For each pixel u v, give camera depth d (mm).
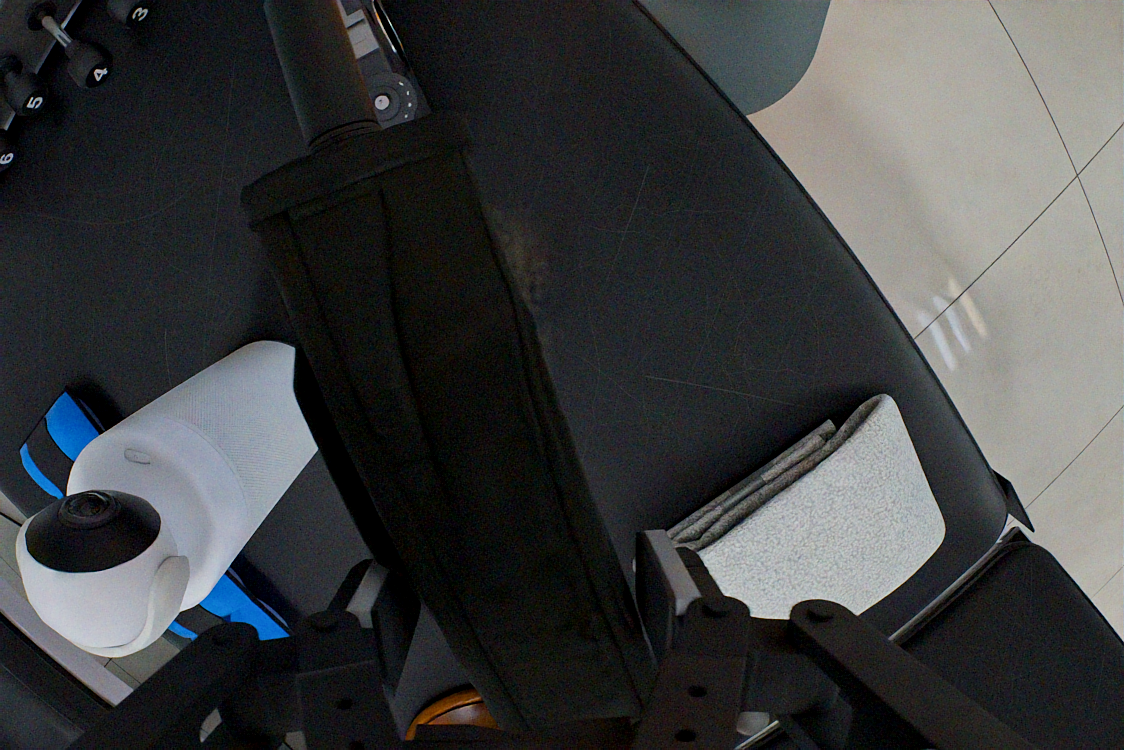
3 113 271
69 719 510
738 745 543
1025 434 1036
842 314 386
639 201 355
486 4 312
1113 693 369
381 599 107
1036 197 877
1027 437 1039
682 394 398
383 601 107
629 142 343
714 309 380
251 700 85
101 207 331
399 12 310
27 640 533
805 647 90
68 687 537
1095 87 809
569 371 387
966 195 872
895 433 386
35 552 158
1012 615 449
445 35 316
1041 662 419
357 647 89
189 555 222
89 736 57
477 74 325
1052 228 897
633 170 348
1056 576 438
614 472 414
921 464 430
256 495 260
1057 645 415
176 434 226
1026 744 54
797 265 374
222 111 320
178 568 194
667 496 423
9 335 351
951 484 440
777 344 390
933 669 472
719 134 345
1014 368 984
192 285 354
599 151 344
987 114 827
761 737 547
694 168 350
